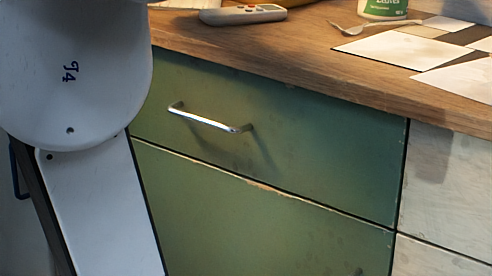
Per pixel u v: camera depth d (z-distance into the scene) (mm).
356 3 1424
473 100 1002
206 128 1214
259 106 1142
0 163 1686
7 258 1806
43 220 918
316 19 1300
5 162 1675
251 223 1236
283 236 1209
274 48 1134
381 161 1064
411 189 1054
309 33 1220
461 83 1049
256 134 1165
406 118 1020
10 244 1779
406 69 1095
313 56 1115
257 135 1164
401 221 1082
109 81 764
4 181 1702
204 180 1257
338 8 1380
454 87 1035
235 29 1207
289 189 1169
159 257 946
